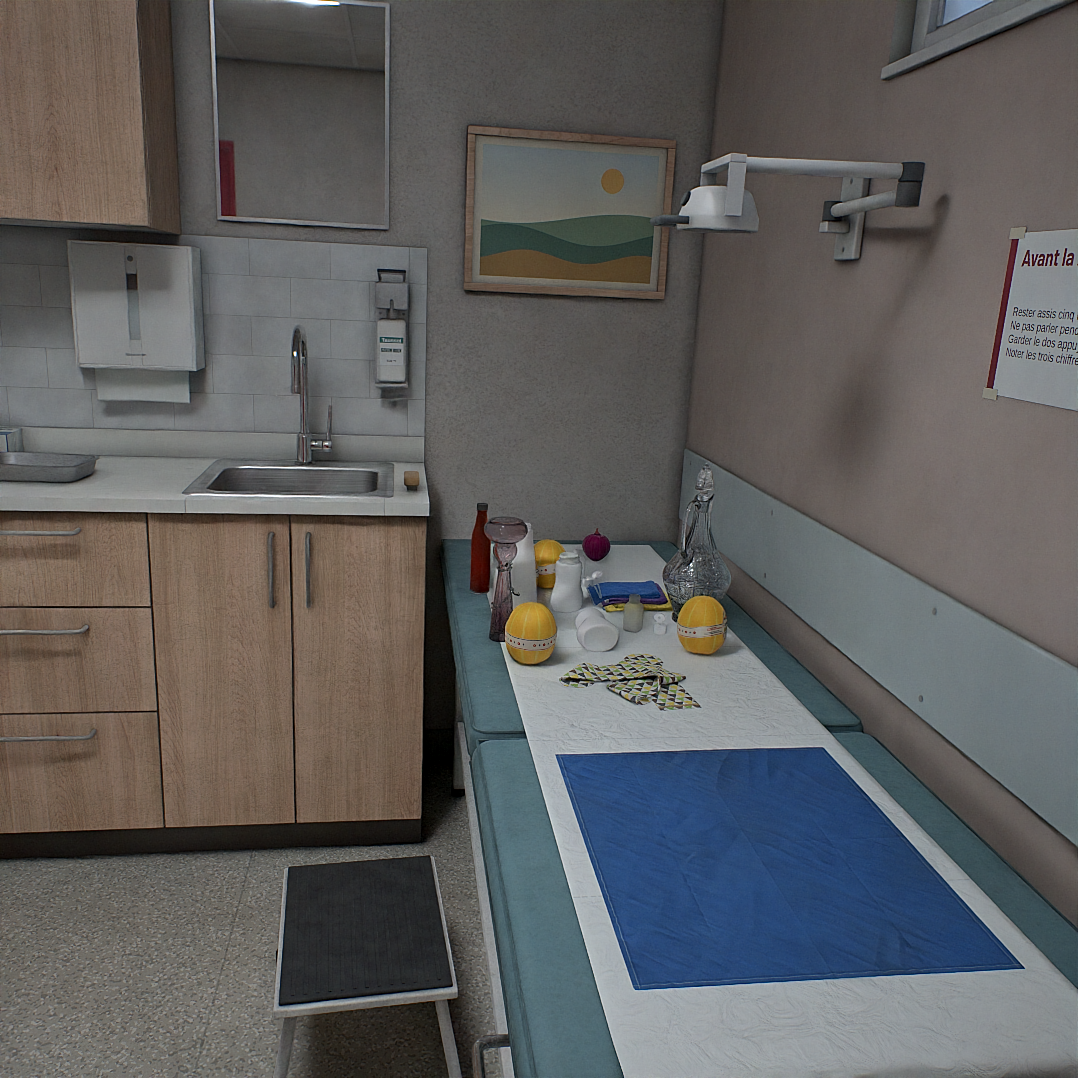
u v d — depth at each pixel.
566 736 1.476
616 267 2.544
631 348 2.615
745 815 1.272
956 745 1.366
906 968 0.992
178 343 2.340
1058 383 1.178
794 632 1.953
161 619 2.121
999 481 1.293
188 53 2.285
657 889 1.104
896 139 1.571
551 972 0.964
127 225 2.089
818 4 1.871
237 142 2.337
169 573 2.098
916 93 1.512
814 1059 0.862
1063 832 1.146
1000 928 1.066
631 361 2.625
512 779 1.342
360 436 2.557
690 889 1.106
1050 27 1.202
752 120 2.215
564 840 1.195
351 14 2.301
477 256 2.487
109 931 2.043
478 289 2.499
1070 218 1.162
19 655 2.098
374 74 2.341
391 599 2.185
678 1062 0.852
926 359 1.474
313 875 1.884
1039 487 1.212
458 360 2.558
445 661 2.772
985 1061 0.873
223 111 2.315
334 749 2.259
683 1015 0.913
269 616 2.154
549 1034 0.884
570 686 1.662
